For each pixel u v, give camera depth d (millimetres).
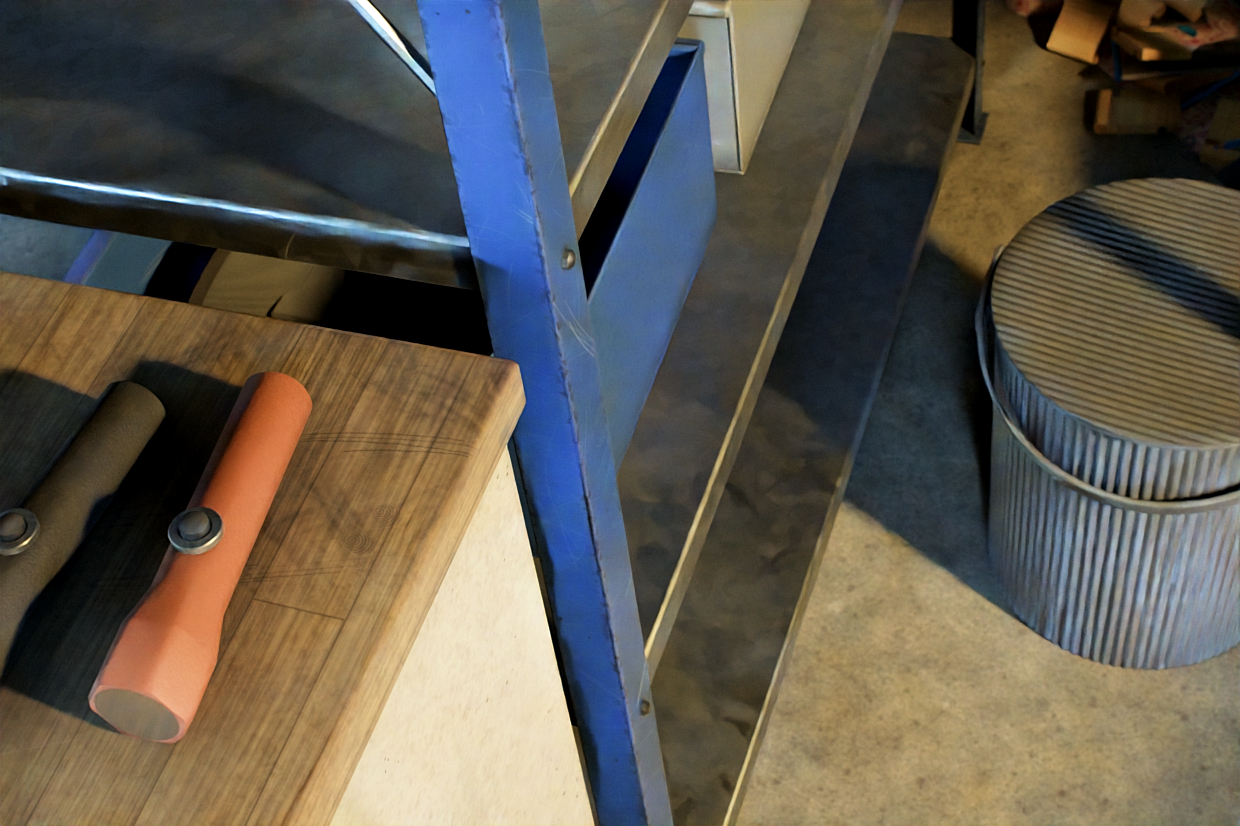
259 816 714
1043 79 2333
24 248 2325
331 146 962
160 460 836
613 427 1292
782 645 1694
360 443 830
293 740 735
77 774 734
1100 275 1640
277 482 800
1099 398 1549
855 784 1731
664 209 1323
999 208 2193
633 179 1467
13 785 733
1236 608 1720
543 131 857
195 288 1406
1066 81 2327
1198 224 1669
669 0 1016
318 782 723
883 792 1722
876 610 1852
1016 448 1668
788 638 1700
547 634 999
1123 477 1569
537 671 994
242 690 752
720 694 1668
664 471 1320
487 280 916
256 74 1007
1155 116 2229
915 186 2057
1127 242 1664
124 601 787
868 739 1760
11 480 837
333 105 983
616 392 1284
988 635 1820
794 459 1830
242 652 764
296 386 820
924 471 1956
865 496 1944
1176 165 2211
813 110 1548
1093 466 1580
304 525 804
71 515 786
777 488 1809
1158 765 1708
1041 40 2382
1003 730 1750
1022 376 1578
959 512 1918
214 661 738
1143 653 1756
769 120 1545
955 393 2020
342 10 1036
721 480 1333
